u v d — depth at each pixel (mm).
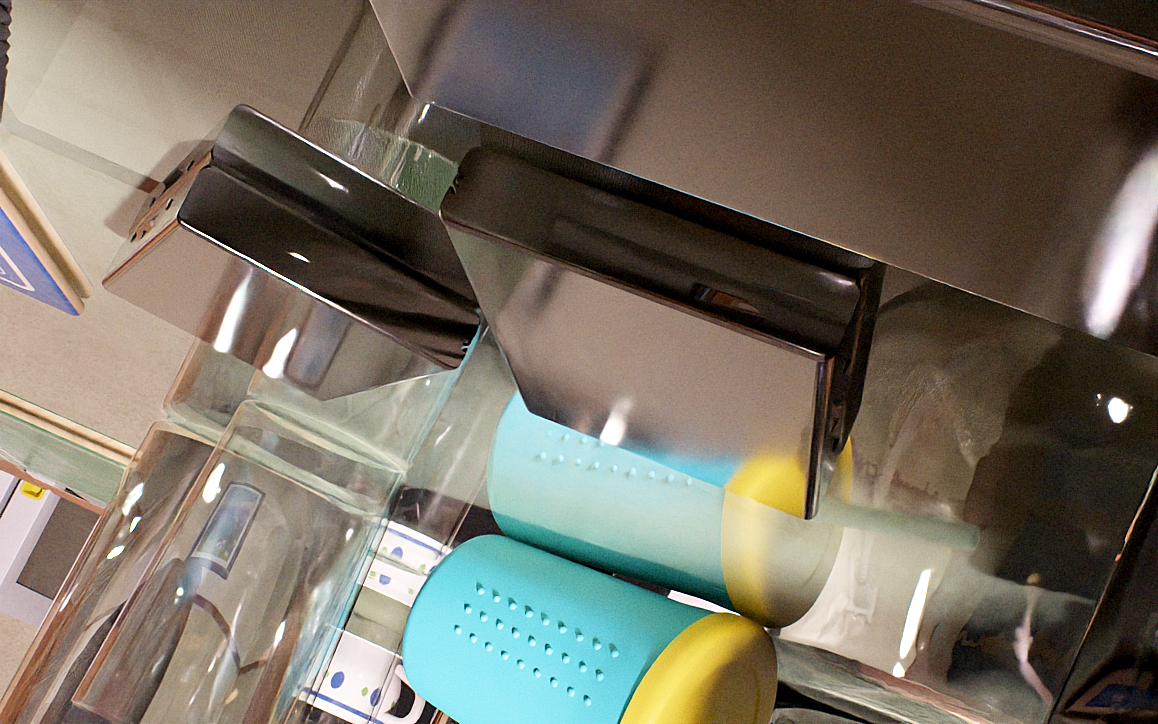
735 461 304
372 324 325
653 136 187
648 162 194
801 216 191
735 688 531
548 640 526
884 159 169
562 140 199
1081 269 174
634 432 315
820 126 168
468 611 545
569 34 172
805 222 192
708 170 190
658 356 264
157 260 347
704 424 290
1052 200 162
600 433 327
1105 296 177
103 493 1062
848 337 243
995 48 142
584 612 529
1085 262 172
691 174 193
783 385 251
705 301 238
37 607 2209
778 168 181
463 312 333
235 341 392
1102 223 163
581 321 264
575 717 512
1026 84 145
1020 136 154
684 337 249
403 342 328
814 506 315
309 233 322
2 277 491
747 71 164
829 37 151
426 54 192
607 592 538
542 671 523
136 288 383
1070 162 154
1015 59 142
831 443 290
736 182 189
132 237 377
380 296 326
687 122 180
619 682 506
